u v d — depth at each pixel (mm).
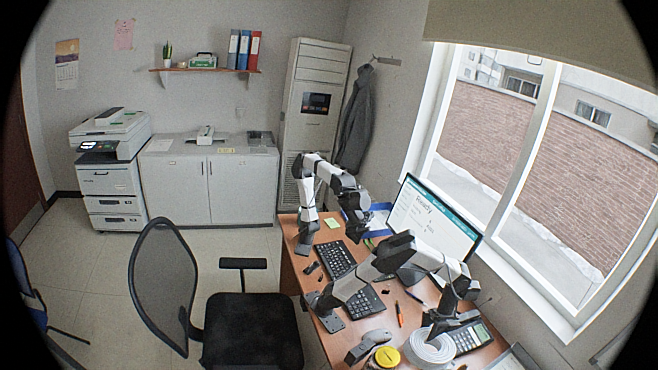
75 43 1298
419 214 1084
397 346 747
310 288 950
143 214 1797
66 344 710
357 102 1793
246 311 1048
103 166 1432
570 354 476
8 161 938
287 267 1546
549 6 537
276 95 2389
